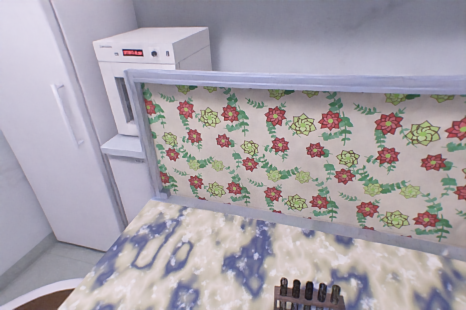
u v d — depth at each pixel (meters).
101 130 1.625
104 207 1.809
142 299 0.974
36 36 1.322
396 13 1.427
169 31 1.574
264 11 1.595
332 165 1.082
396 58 1.516
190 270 1.056
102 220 1.884
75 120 1.510
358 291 0.956
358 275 1.004
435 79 0.820
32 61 1.401
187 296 0.972
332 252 1.088
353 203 1.136
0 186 1.817
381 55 1.528
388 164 1.015
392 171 1.024
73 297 1.001
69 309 0.967
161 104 1.185
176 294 0.981
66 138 1.599
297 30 1.590
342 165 1.070
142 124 1.217
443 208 1.036
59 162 1.722
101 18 1.545
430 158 0.963
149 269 1.071
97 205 1.820
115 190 1.799
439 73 1.496
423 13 1.402
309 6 1.518
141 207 1.761
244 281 1.005
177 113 1.182
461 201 1.005
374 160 1.023
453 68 1.472
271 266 1.050
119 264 1.100
